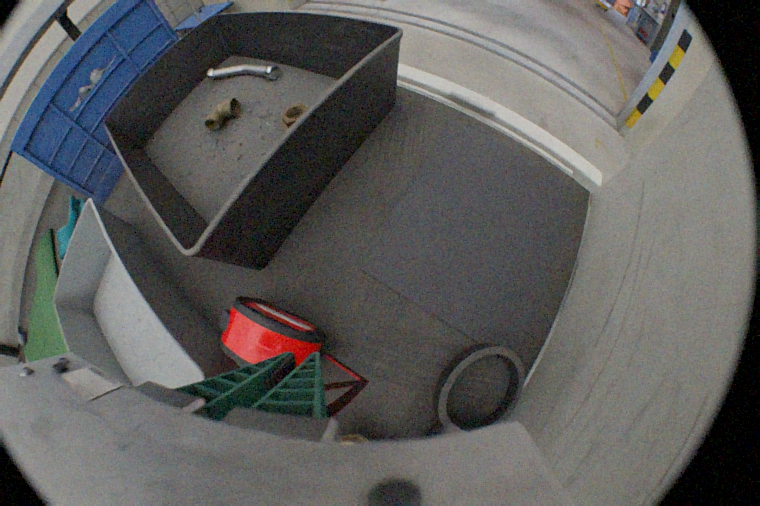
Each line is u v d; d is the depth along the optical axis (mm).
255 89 346
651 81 466
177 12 1679
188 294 263
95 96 235
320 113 186
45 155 185
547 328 198
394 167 273
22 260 403
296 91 328
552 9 1406
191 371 230
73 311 231
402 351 217
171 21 1707
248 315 167
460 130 274
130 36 225
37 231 445
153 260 276
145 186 199
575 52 1145
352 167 280
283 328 164
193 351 167
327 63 304
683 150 61
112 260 297
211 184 299
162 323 163
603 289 147
